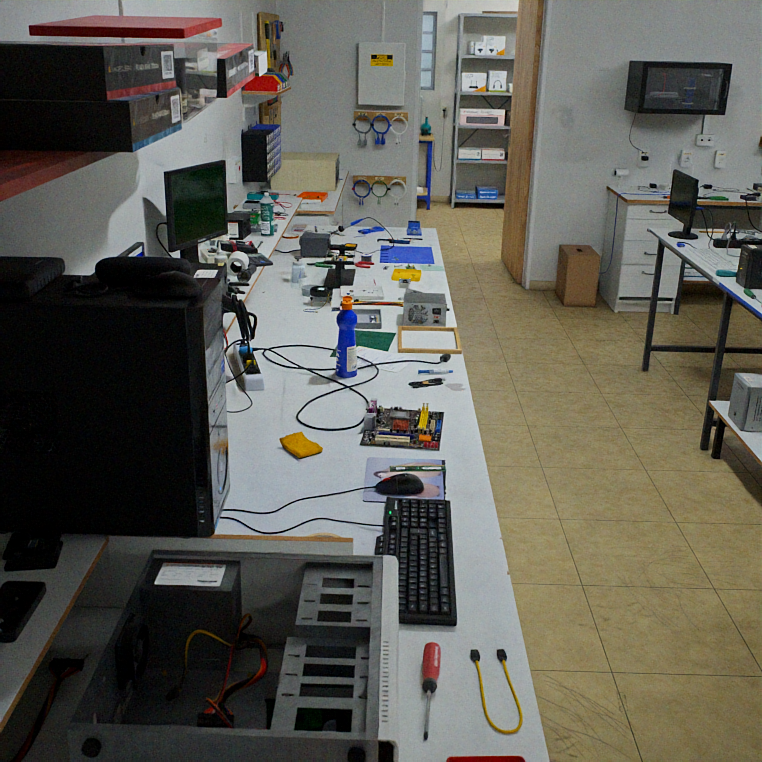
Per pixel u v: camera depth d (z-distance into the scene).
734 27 6.016
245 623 1.489
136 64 1.375
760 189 4.708
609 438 4.203
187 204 3.017
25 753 1.259
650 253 5.992
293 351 2.904
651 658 2.707
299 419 2.375
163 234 3.190
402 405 2.495
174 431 1.450
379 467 2.126
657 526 3.447
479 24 9.521
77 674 1.426
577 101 6.204
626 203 5.927
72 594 1.376
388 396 2.556
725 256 4.145
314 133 6.314
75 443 1.461
